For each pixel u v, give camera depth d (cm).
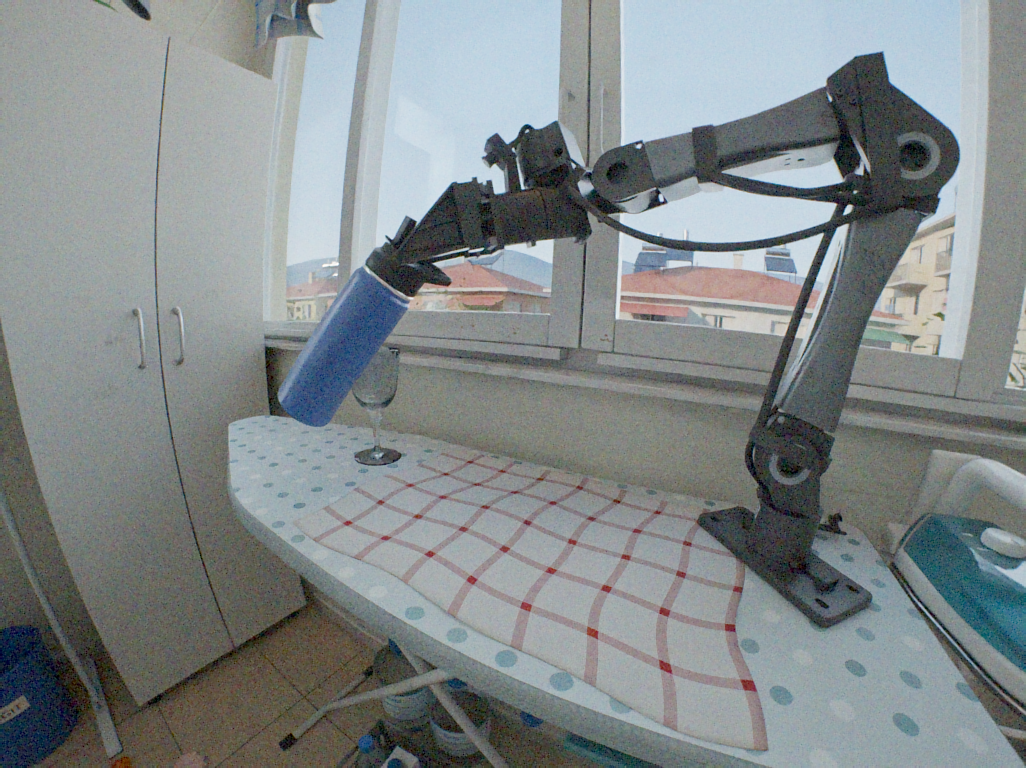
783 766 13.2
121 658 60.8
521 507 43.4
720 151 27.1
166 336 70.6
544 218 37.5
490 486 48.6
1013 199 26.8
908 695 15.3
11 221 40.8
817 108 21.8
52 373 50.1
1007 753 10.8
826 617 21.9
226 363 86.0
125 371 63.0
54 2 36.9
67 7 38.6
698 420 51.7
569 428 61.5
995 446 31.7
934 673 16.2
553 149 36.9
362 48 70.0
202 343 79.2
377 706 85.5
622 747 16.5
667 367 52.1
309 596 123.1
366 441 61.9
